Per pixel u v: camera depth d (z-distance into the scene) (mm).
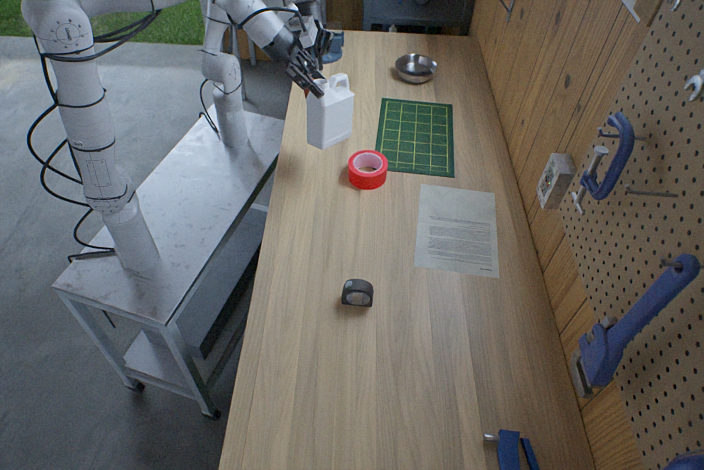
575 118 1070
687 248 661
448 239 1273
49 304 2122
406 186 1396
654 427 715
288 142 1501
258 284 1159
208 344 1743
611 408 878
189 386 1686
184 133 2905
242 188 1610
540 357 1065
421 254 1237
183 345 1411
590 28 1019
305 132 1536
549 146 1205
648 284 743
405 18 2097
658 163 732
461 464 916
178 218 1515
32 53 3402
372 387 1006
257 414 961
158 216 1517
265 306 1121
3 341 2002
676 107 696
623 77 886
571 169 1054
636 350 767
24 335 2023
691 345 646
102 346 1584
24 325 2052
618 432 853
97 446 1754
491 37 1768
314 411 969
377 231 1281
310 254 1223
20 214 2447
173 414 1838
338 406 978
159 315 1292
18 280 2195
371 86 1716
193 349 1701
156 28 3674
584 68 1038
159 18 3792
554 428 966
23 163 2685
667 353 693
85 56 906
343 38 1779
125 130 2902
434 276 1195
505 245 1268
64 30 851
